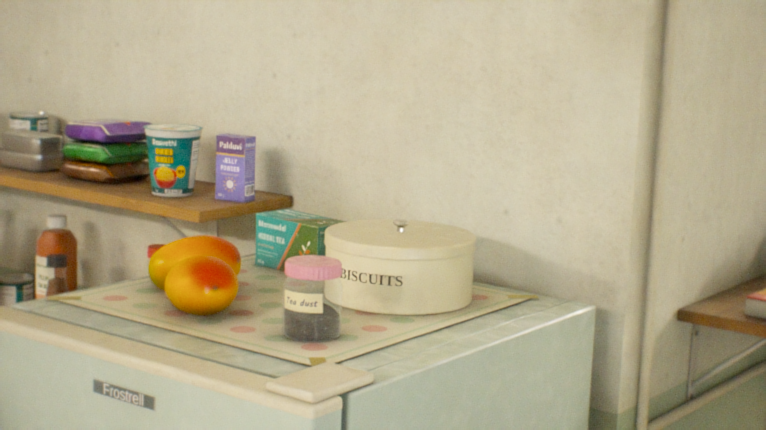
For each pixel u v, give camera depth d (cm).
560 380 179.9
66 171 226.8
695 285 206.7
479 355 162.5
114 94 242.5
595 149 188.0
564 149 190.8
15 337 164.2
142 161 229.8
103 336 160.2
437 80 201.9
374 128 209.7
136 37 237.5
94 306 173.2
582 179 189.7
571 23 187.8
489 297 186.4
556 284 194.1
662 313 198.3
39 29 252.1
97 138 221.4
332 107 214.0
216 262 168.6
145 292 181.5
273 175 222.8
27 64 255.2
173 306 174.8
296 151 219.4
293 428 139.5
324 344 160.1
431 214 205.3
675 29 185.2
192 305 167.2
